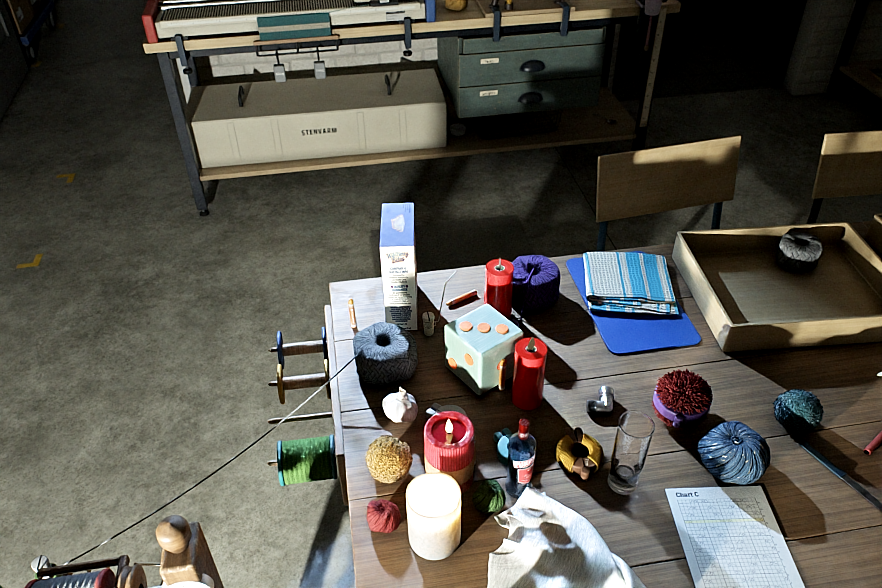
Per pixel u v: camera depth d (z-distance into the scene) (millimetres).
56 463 2123
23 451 2158
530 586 1026
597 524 1102
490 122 3122
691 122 3666
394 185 3255
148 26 2549
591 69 2934
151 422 2235
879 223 1588
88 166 3423
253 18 2590
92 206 3162
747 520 1102
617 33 3498
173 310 2631
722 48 4374
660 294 1478
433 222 3030
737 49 4359
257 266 2821
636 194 1845
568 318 1455
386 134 3065
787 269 1542
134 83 4122
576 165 3363
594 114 3342
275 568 1862
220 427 2216
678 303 1479
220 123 2929
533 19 2767
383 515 1074
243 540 1924
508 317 1442
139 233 3002
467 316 1309
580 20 2839
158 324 2575
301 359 2432
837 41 3716
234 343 2496
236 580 1839
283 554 1892
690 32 4575
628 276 1516
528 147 3153
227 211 3116
